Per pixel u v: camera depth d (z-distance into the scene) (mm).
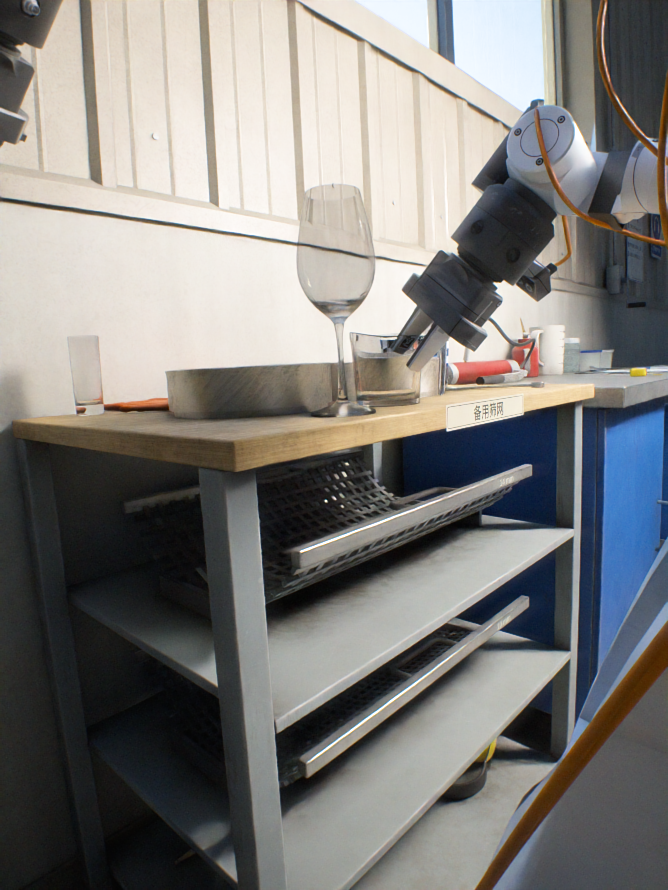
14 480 802
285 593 657
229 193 1063
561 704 1066
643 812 201
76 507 871
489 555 896
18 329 795
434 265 626
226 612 462
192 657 617
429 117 1522
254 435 445
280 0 1122
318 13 1201
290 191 1174
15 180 766
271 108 1124
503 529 1028
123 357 914
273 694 539
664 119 326
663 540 1934
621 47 2662
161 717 899
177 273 977
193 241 996
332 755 632
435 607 716
